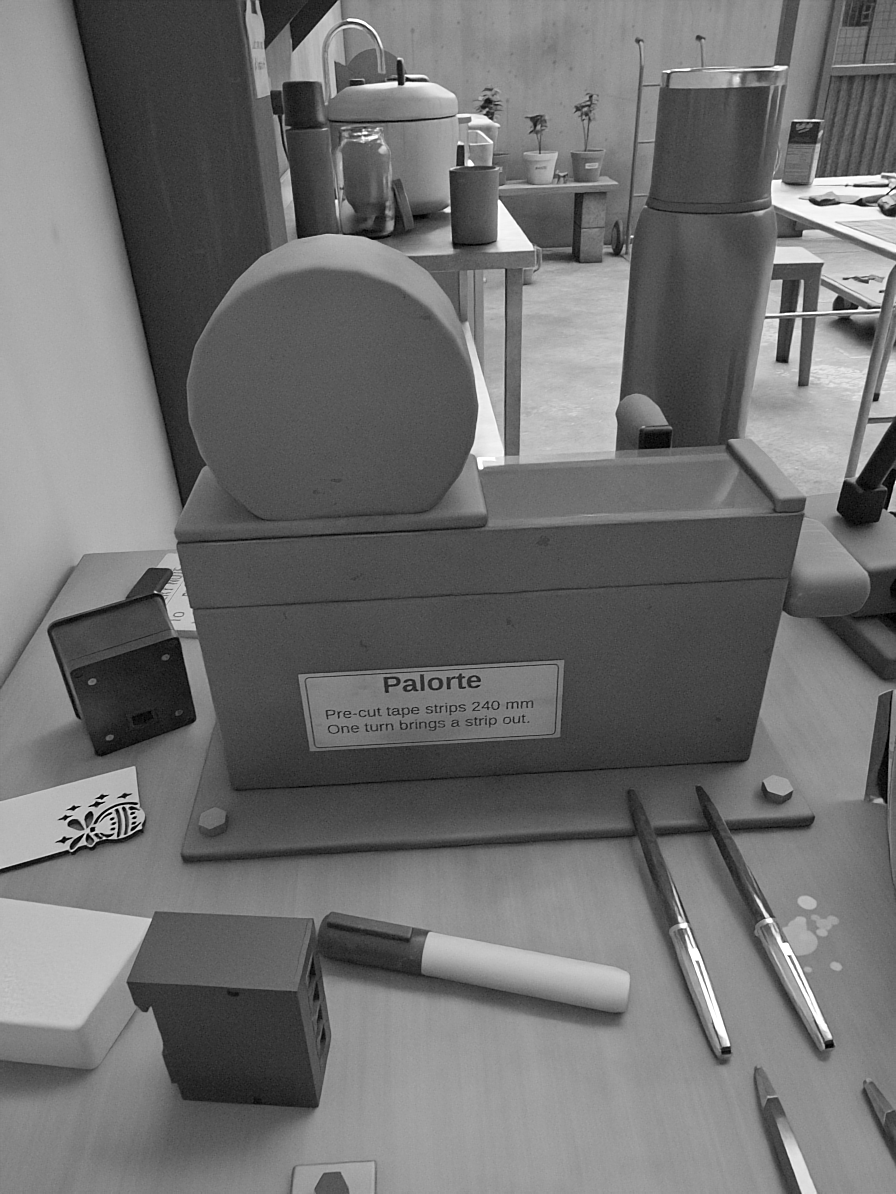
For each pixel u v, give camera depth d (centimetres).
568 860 42.2
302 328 33.2
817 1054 33.8
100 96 81.1
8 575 59.8
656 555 39.1
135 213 86.7
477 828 43.1
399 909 40.2
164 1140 31.9
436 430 35.7
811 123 259.6
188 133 83.1
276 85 208.1
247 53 80.8
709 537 38.7
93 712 47.5
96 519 76.7
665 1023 35.1
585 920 39.3
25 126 66.3
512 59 511.7
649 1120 31.9
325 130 147.9
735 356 52.2
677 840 43.1
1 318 60.7
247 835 43.2
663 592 40.2
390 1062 34.1
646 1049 34.2
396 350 33.8
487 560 38.8
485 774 45.9
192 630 59.2
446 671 42.0
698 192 48.0
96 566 68.6
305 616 40.0
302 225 154.8
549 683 42.7
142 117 82.2
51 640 48.1
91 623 48.1
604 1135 31.5
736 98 45.2
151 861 43.1
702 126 46.3
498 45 507.6
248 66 81.0
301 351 33.6
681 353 52.0
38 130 68.7
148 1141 31.9
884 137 536.7
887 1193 29.7
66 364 71.8
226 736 43.6
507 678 42.4
